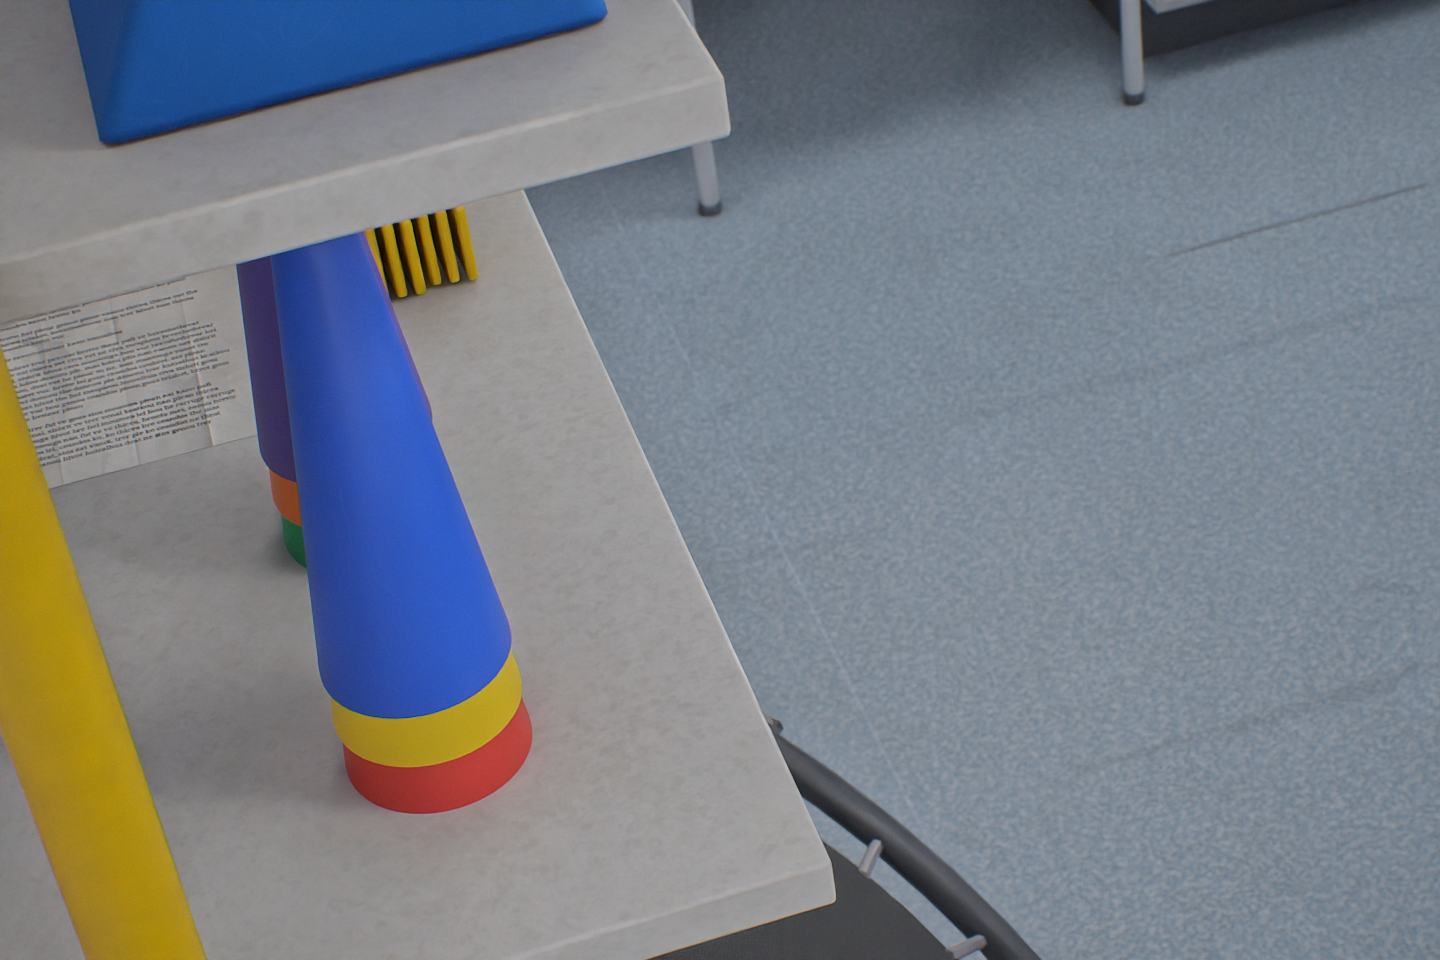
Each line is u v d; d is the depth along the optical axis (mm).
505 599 1079
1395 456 3016
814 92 3764
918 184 3554
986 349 3261
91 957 843
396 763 979
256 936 956
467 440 1163
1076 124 3619
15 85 813
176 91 769
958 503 3046
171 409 1207
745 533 3052
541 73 780
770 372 3278
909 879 1982
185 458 1178
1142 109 3628
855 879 1904
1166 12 3695
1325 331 3206
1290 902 2542
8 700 777
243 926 960
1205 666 2798
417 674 956
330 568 940
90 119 791
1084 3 3860
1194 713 2748
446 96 776
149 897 829
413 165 757
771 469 3134
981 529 3007
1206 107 3612
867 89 3753
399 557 933
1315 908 2533
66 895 828
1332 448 3040
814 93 3762
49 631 766
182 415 1202
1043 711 2776
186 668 1071
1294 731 2711
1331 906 2532
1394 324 3200
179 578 1115
